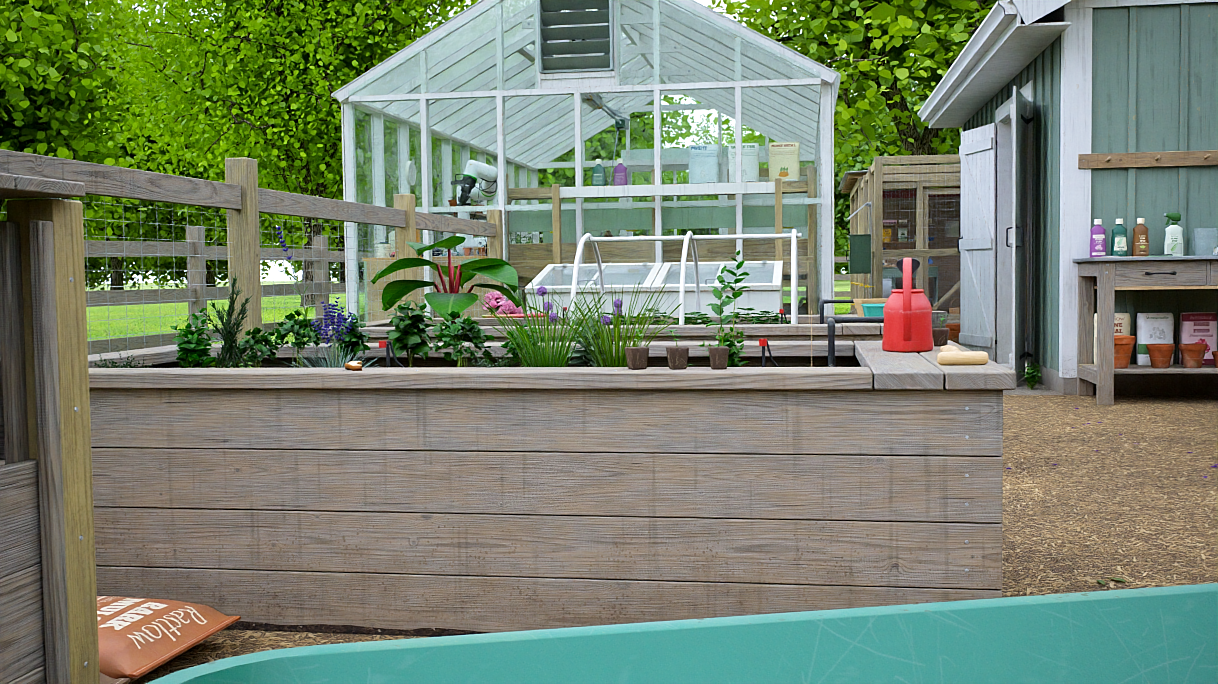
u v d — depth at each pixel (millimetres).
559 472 2700
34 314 1621
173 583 2864
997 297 10403
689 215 8266
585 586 2706
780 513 2627
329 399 2776
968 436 2555
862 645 752
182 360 3370
